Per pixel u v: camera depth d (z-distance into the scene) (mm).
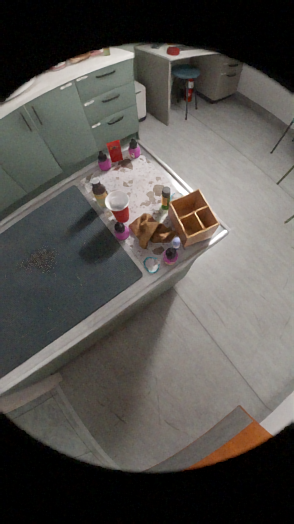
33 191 1748
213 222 611
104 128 1622
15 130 1173
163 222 703
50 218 723
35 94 1043
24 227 715
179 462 970
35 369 549
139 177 774
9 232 712
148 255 663
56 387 1271
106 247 675
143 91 1806
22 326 594
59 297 623
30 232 707
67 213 727
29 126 1190
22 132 1219
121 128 1728
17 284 642
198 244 672
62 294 626
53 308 611
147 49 1456
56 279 643
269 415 1072
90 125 1521
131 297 621
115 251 669
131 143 752
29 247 686
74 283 636
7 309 614
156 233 623
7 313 609
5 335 585
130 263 652
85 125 1491
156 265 650
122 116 1613
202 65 1863
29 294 629
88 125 1507
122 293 626
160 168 788
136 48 1514
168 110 1886
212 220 613
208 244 664
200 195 628
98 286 630
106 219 718
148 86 1854
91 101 1349
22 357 562
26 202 1792
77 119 1406
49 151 1481
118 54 1160
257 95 1987
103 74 1215
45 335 584
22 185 1563
